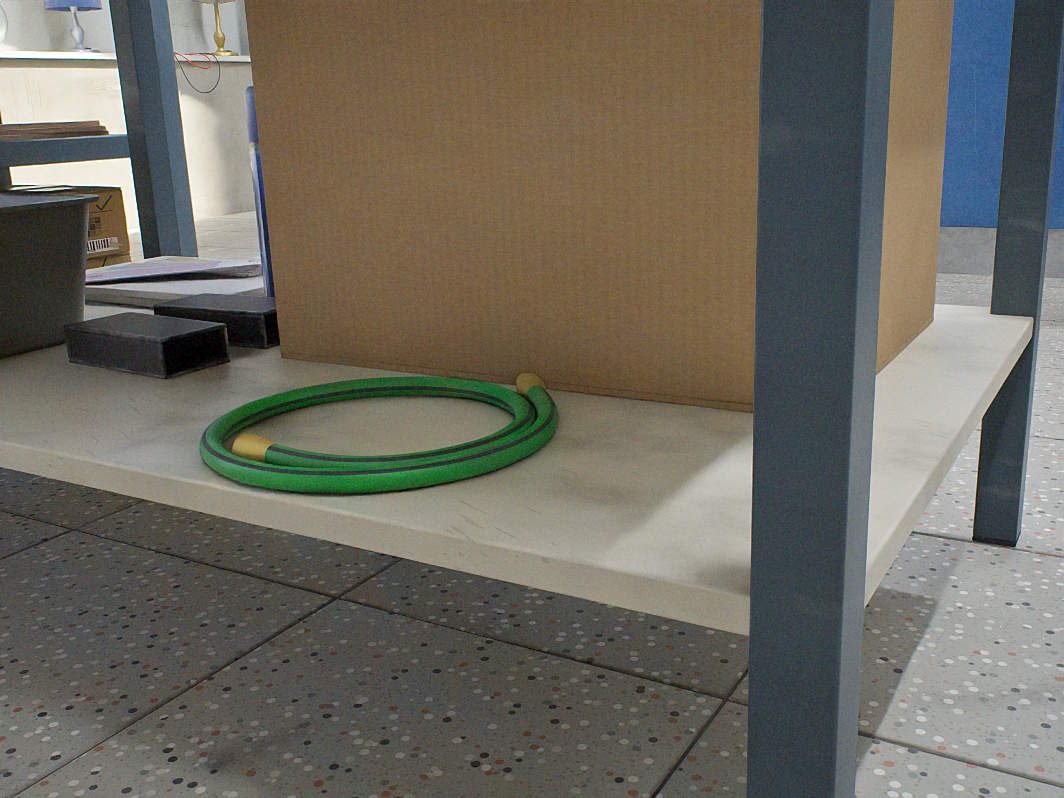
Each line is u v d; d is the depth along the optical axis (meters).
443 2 0.664
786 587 0.389
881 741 0.646
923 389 0.662
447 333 0.728
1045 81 0.809
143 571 0.930
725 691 0.707
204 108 4.056
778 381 0.371
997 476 0.900
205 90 4.051
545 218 0.666
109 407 0.696
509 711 0.693
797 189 0.350
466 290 0.711
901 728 0.658
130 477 0.577
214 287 1.061
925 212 0.778
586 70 0.627
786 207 0.354
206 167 4.095
